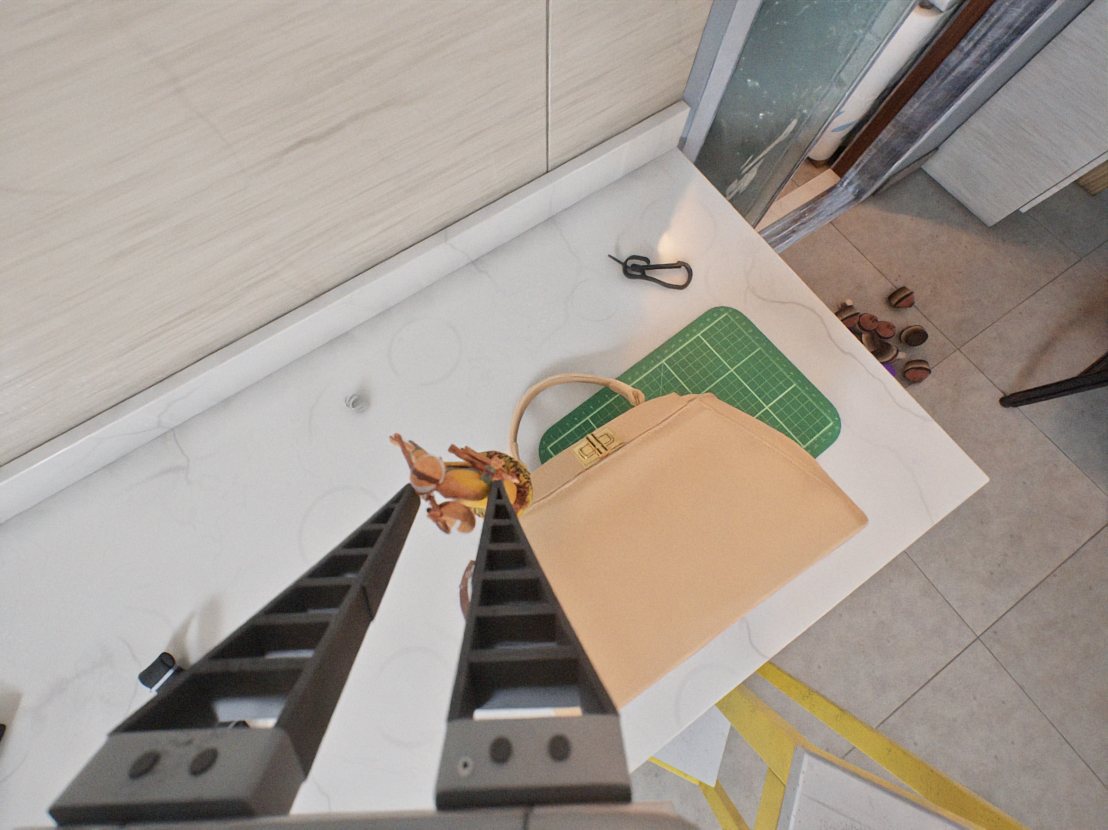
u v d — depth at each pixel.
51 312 0.283
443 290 0.460
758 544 0.262
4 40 0.183
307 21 0.234
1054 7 0.940
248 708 0.107
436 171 0.364
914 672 1.108
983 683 1.101
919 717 1.081
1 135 0.205
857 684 1.102
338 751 0.344
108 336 0.320
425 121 0.321
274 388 0.430
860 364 0.433
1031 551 1.188
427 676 0.359
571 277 0.463
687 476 0.299
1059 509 1.219
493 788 0.078
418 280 0.443
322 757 0.343
